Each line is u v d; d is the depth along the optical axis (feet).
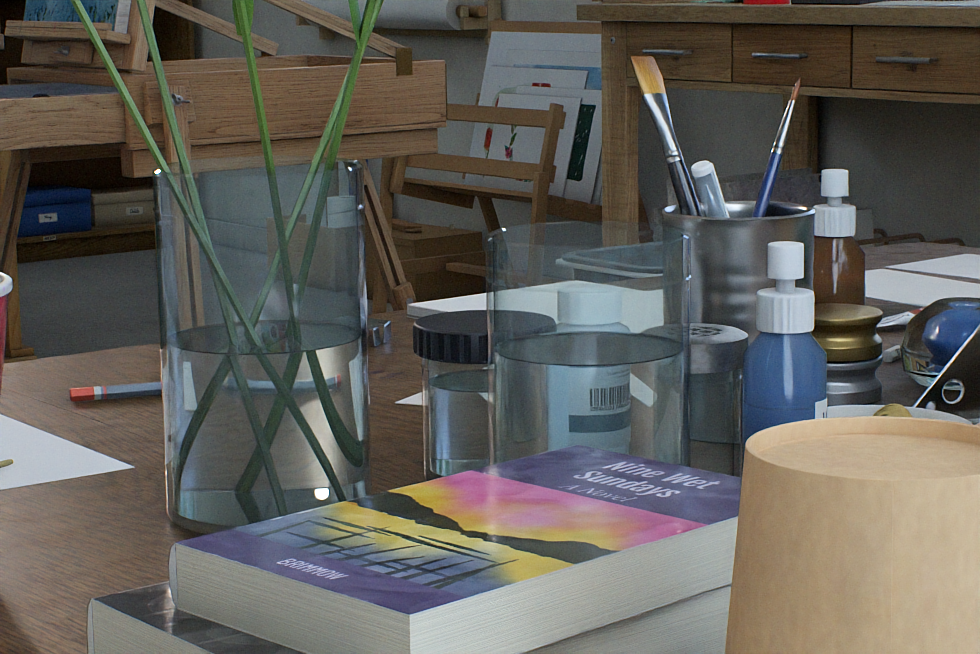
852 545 1.731
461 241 20.628
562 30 18.953
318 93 10.449
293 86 10.356
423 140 10.912
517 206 20.512
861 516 1.726
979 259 5.374
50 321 19.917
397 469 3.238
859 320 3.608
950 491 1.721
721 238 3.318
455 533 2.115
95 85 11.064
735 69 14.895
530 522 2.152
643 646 2.103
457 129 21.147
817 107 17.115
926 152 16.325
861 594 1.731
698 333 2.996
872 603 1.729
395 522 2.160
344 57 11.568
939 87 13.442
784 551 1.770
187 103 9.946
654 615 2.107
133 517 2.979
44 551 2.811
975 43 13.171
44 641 2.434
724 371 2.951
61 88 10.949
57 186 24.753
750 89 14.799
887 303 4.724
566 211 17.861
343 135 10.610
